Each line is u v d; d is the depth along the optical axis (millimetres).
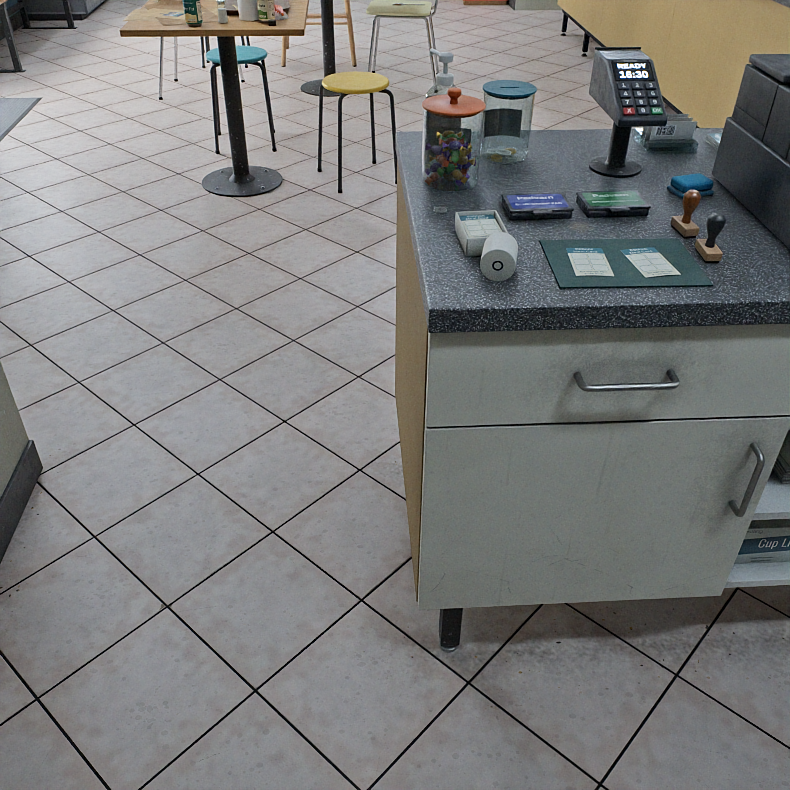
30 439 2163
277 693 1548
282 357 2500
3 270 2952
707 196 1356
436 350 1098
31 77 5070
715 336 1114
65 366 2448
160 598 1733
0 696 1537
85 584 1761
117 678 1571
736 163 1331
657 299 1066
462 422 1181
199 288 2858
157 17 3104
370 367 2459
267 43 5872
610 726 1499
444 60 1421
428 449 1209
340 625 1679
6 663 1596
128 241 3160
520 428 1195
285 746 1460
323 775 1417
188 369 2441
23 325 2640
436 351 1099
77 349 2526
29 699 1532
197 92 4836
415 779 1413
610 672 1593
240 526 1908
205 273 2948
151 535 1882
